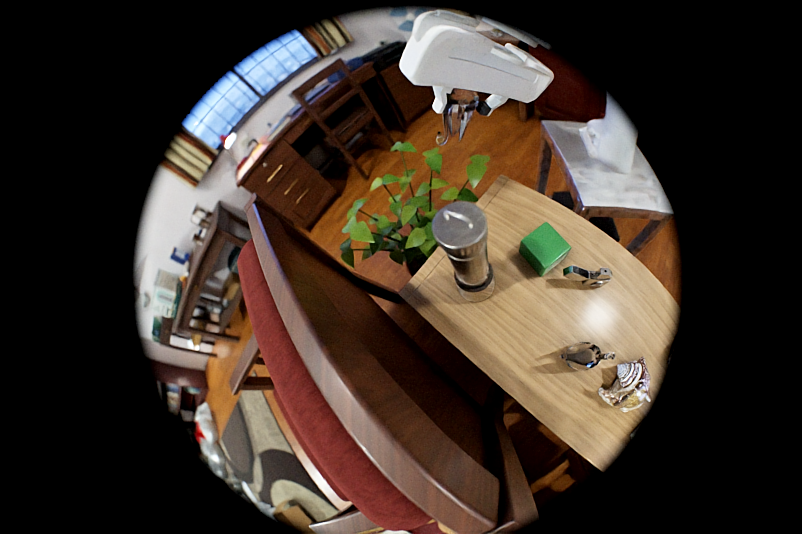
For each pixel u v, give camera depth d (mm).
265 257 256
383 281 1200
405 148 570
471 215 174
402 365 348
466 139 1335
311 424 177
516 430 699
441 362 935
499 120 1288
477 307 323
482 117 1364
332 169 1876
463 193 505
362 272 1280
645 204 291
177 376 1411
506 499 99
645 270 212
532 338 275
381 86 1187
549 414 225
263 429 1202
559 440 596
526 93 179
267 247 263
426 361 552
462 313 330
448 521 82
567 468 510
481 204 378
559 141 446
